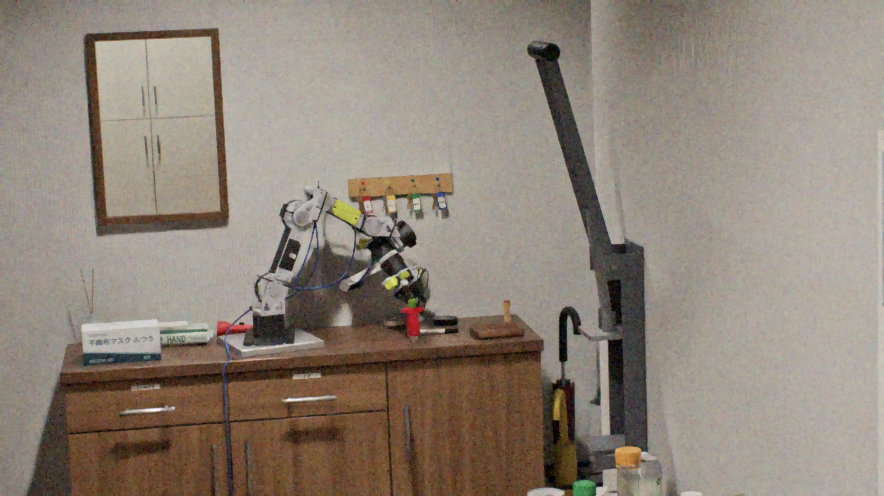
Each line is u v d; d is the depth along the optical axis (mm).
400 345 4639
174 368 4512
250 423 4573
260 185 4853
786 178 2164
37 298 4806
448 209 4940
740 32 2302
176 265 4849
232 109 4813
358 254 4920
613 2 2935
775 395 2252
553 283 5014
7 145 4737
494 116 4922
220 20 4775
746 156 2308
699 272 2547
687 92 2551
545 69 2869
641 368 2869
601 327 2916
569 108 2802
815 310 2093
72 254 4803
